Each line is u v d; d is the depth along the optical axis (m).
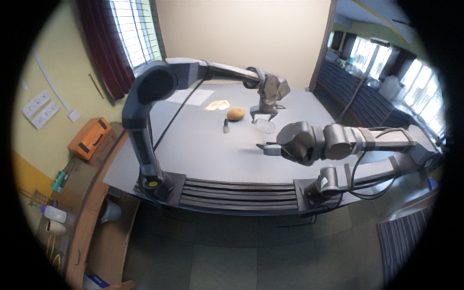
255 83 0.277
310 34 0.645
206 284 0.593
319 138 0.193
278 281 0.578
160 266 0.664
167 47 0.833
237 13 0.622
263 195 0.398
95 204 0.459
